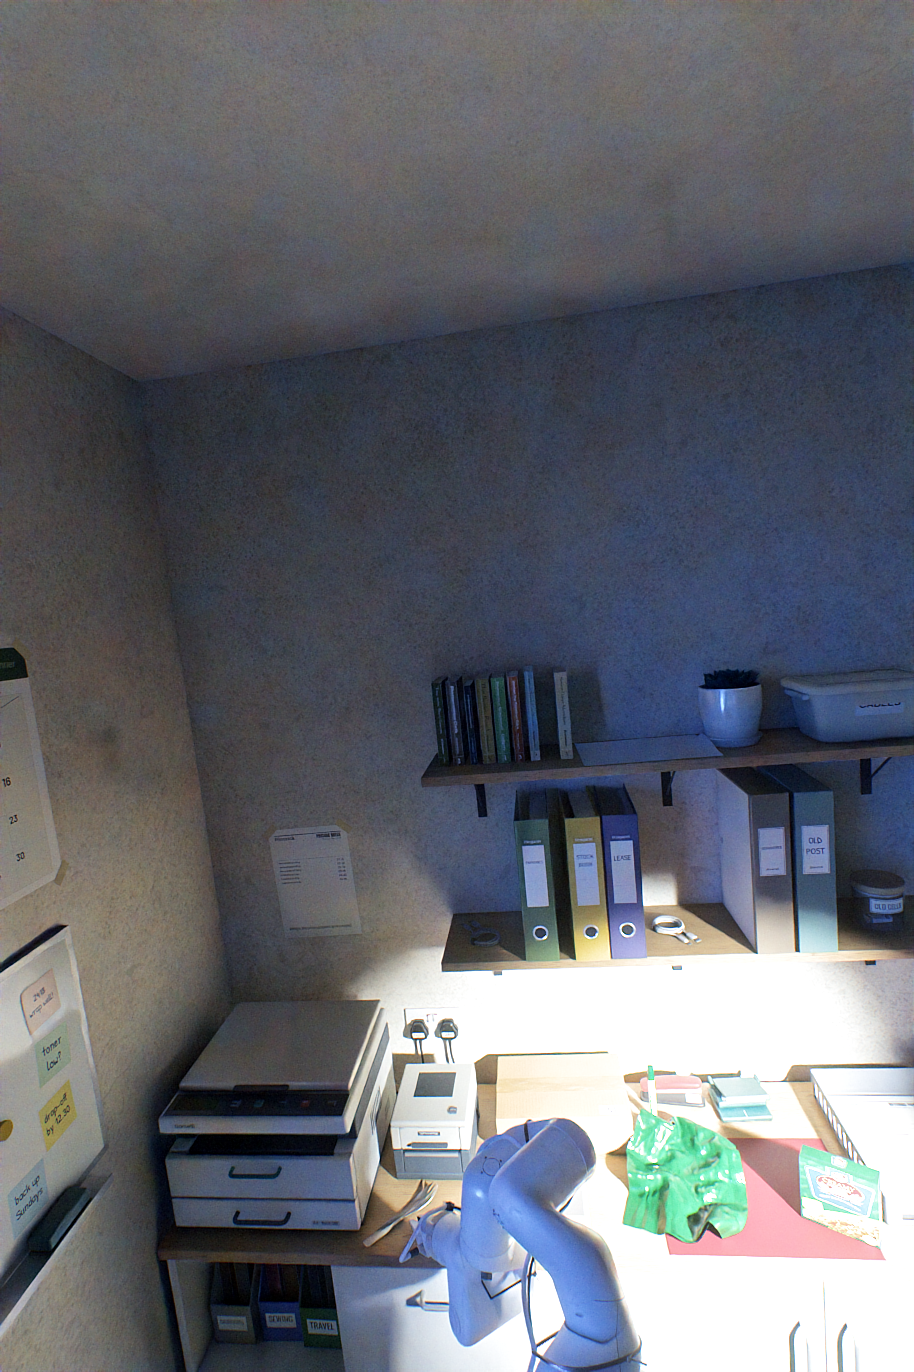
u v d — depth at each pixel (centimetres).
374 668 164.5
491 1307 105.5
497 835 166.5
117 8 65.8
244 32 69.9
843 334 142.4
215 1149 138.4
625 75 80.9
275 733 169.9
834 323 142.3
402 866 170.6
